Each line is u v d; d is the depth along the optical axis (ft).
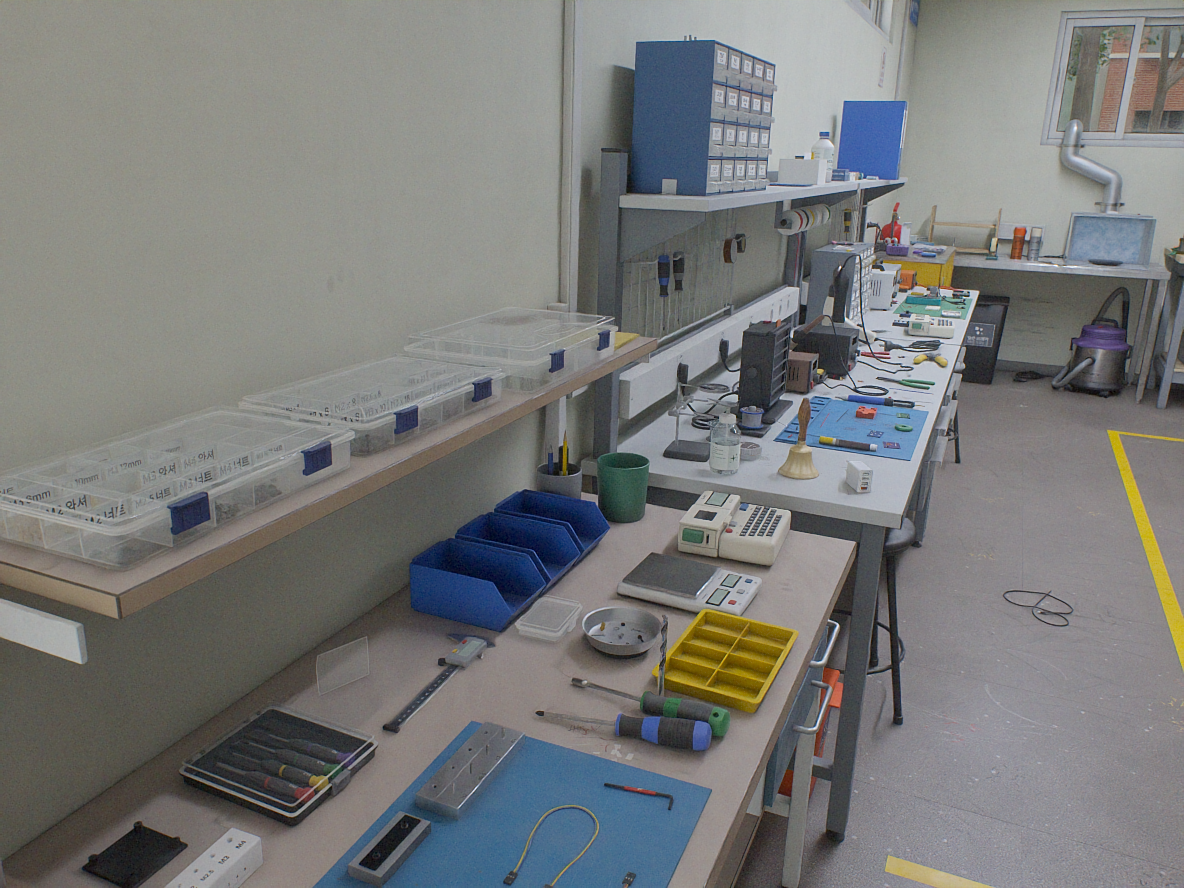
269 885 2.736
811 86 11.456
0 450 2.622
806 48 10.920
